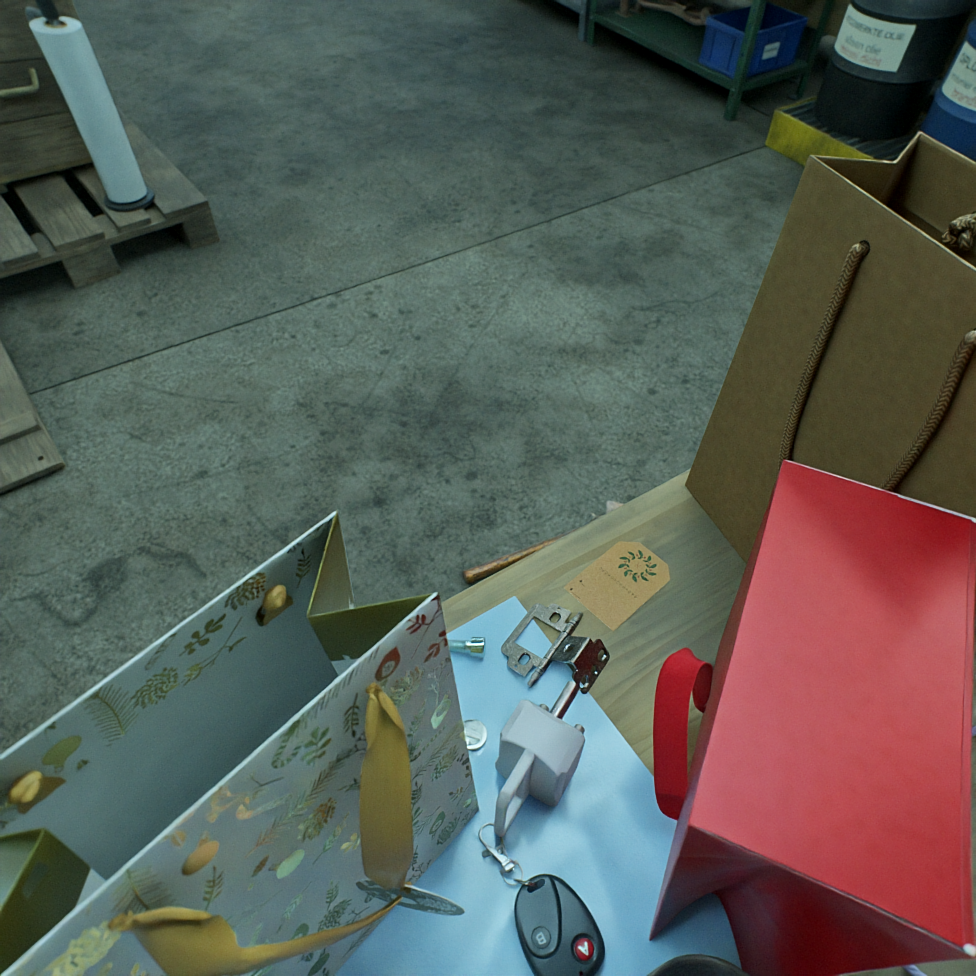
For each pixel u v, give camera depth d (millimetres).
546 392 2018
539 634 525
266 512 1725
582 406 1985
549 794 428
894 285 379
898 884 254
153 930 231
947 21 2458
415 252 2441
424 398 1991
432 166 2816
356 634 290
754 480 530
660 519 596
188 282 2299
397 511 1736
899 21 2461
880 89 2605
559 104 3194
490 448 1876
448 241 2488
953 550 348
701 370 2091
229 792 237
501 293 2307
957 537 353
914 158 435
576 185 2750
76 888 245
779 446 495
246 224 2521
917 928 246
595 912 413
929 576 338
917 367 380
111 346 2093
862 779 276
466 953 399
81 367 2033
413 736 323
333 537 301
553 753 406
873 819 268
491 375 2058
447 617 533
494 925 408
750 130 3075
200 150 2849
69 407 1932
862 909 276
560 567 563
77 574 1603
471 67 3428
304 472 1808
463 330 2184
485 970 395
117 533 1676
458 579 1617
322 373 2044
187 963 240
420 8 3911
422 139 2955
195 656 286
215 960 246
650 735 480
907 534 353
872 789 275
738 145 2986
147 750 303
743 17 3143
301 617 336
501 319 2223
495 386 2029
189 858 237
